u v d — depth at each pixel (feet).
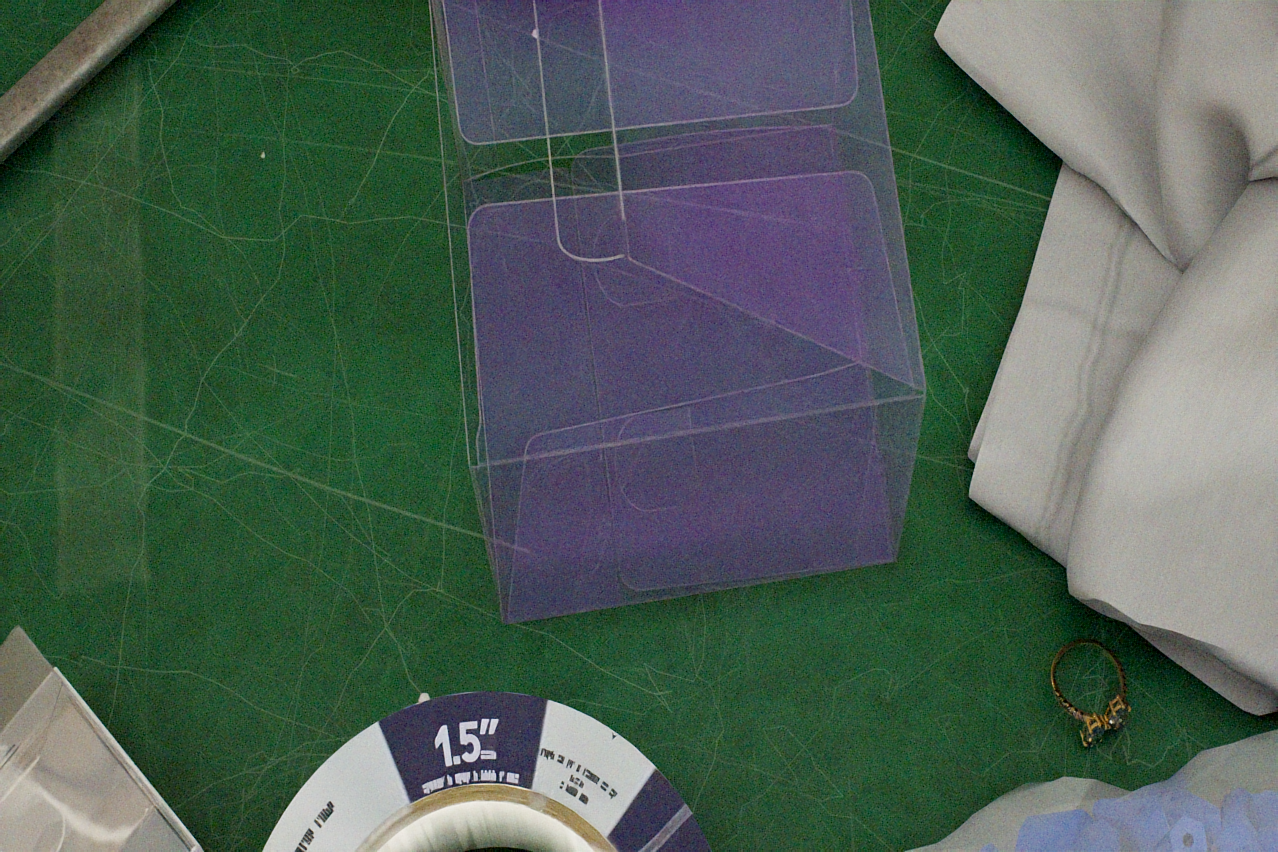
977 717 2.055
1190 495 2.020
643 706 2.064
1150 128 2.161
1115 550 2.005
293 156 2.217
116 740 2.064
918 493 2.113
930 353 2.150
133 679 2.079
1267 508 2.038
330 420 2.143
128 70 2.247
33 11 2.267
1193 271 2.029
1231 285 1.998
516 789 1.917
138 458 2.137
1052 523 2.068
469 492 2.122
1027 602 2.083
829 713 2.059
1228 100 2.030
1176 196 2.101
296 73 2.242
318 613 2.093
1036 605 2.082
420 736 1.930
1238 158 2.100
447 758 1.924
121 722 2.068
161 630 2.091
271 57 2.247
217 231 2.198
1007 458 2.077
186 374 2.159
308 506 2.121
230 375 2.157
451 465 2.129
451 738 1.929
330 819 1.912
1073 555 2.032
